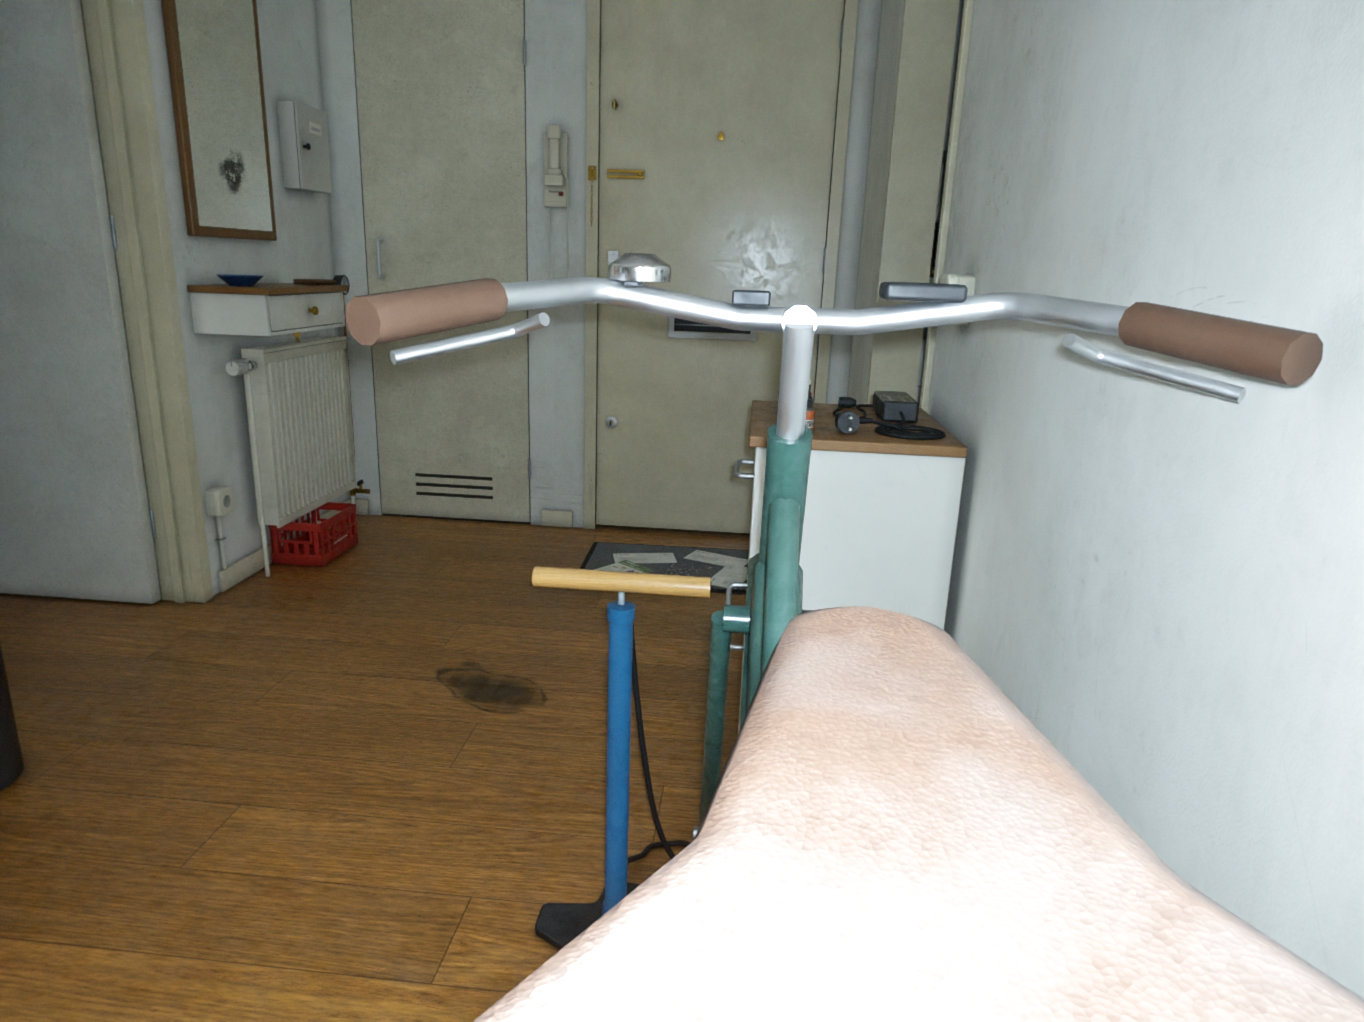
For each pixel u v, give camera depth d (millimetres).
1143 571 786
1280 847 568
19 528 2671
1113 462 865
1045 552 1046
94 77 2334
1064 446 1003
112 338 2477
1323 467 548
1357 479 516
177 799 1750
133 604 2701
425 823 1702
